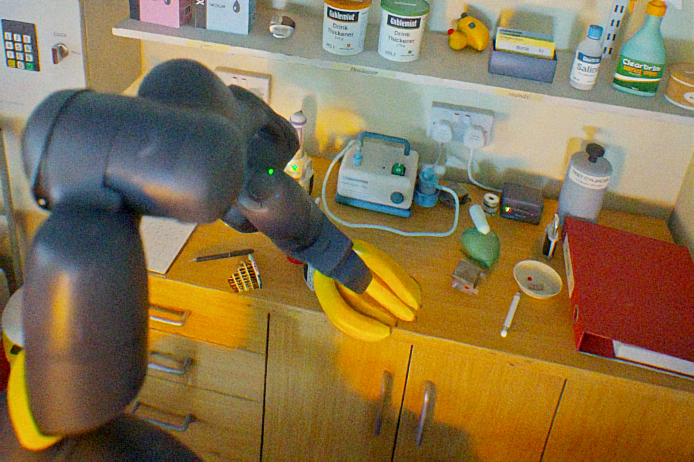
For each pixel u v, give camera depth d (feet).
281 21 4.540
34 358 1.777
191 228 4.397
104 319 1.746
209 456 4.636
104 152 1.875
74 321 1.715
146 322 1.909
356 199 4.720
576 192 4.561
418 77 4.096
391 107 5.084
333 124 5.247
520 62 4.110
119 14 4.870
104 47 4.712
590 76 4.014
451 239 4.515
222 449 4.577
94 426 1.850
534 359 3.654
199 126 1.921
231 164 1.912
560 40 4.614
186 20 4.563
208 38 4.352
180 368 4.340
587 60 3.977
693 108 3.924
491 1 4.605
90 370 1.771
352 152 4.854
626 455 3.858
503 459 4.067
